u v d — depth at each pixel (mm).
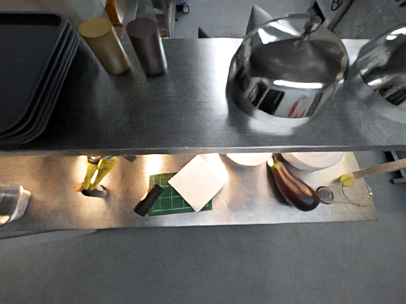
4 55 321
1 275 1263
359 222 1469
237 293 1254
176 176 603
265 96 279
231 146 305
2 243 732
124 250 1345
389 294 1273
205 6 2682
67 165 692
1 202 628
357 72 348
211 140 309
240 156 635
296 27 283
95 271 1287
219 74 374
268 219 628
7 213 614
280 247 1379
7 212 615
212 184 594
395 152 1578
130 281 1267
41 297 1218
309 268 1327
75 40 365
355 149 330
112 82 358
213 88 358
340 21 2120
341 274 1316
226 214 632
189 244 1372
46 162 695
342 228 1447
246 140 311
